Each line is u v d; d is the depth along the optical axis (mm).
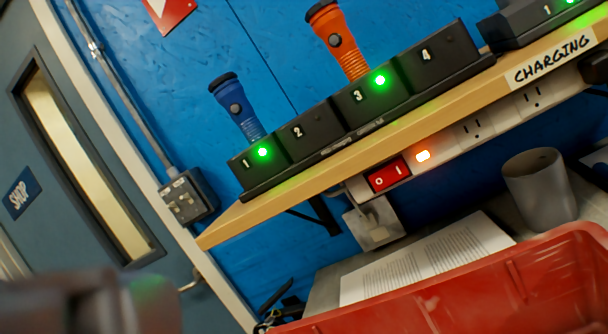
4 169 949
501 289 249
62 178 883
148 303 55
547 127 488
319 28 343
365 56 524
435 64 298
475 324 264
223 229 345
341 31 341
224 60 580
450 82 299
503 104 259
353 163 289
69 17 629
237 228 340
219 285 730
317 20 341
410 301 276
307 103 570
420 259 467
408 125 268
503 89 241
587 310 231
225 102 394
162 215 705
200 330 933
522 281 242
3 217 1036
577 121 473
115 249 933
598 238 195
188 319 930
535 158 407
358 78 322
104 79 653
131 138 682
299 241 661
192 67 599
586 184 403
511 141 509
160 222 834
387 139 275
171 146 663
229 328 899
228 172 650
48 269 1049
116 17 603
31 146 877
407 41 501
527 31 274
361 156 285
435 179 559
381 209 561
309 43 538
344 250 644
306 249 664
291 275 693
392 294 285
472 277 254
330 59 538
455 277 258
